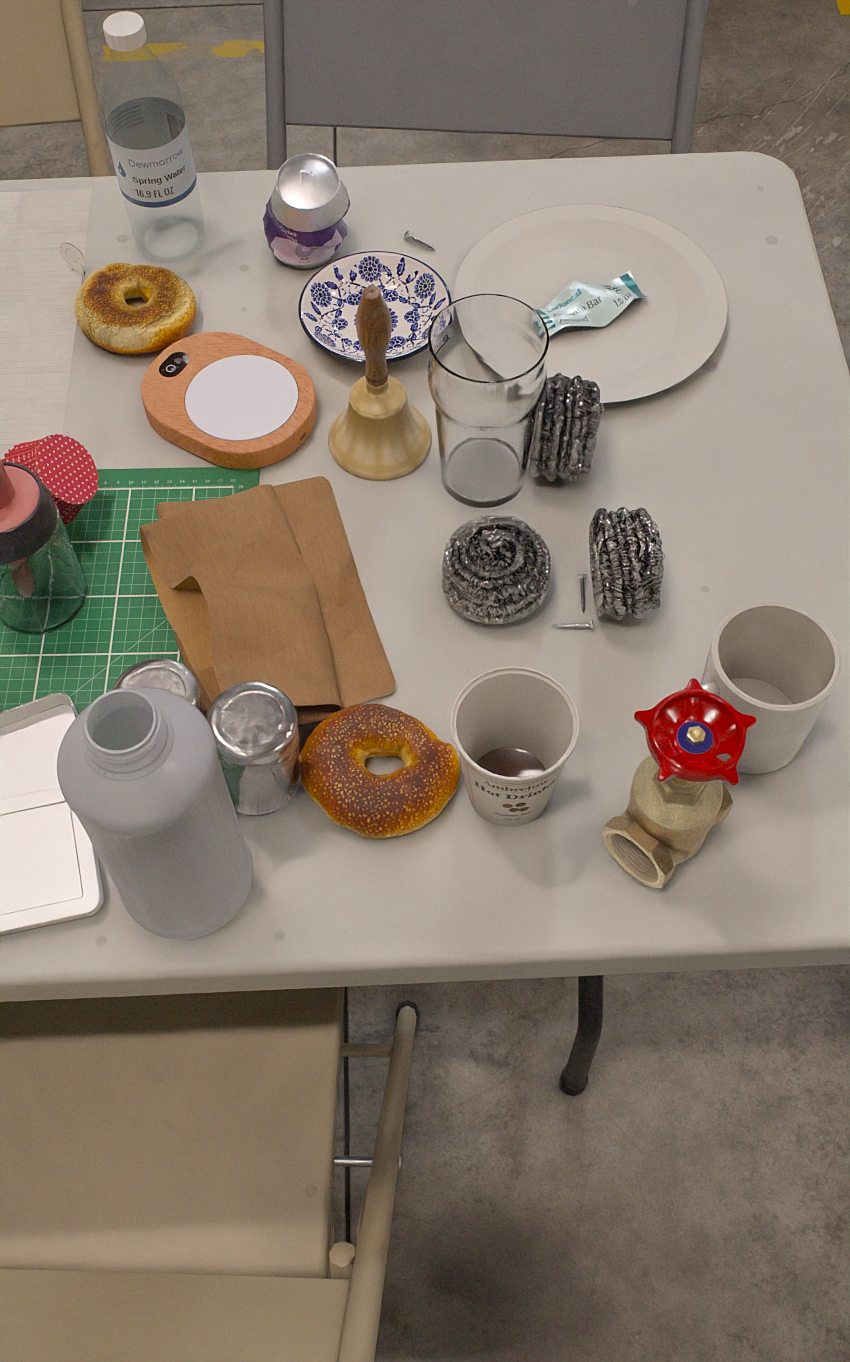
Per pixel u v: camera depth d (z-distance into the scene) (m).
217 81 2.473
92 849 0.878
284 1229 1.060
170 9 2.585
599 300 1.135
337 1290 0.865
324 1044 1.133
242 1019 1.145
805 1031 1.572
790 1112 1.525
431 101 1.448
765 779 0.920
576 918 0.872
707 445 1.070
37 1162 1.089
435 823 0.908
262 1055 1.129
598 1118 1.526
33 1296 0.850
